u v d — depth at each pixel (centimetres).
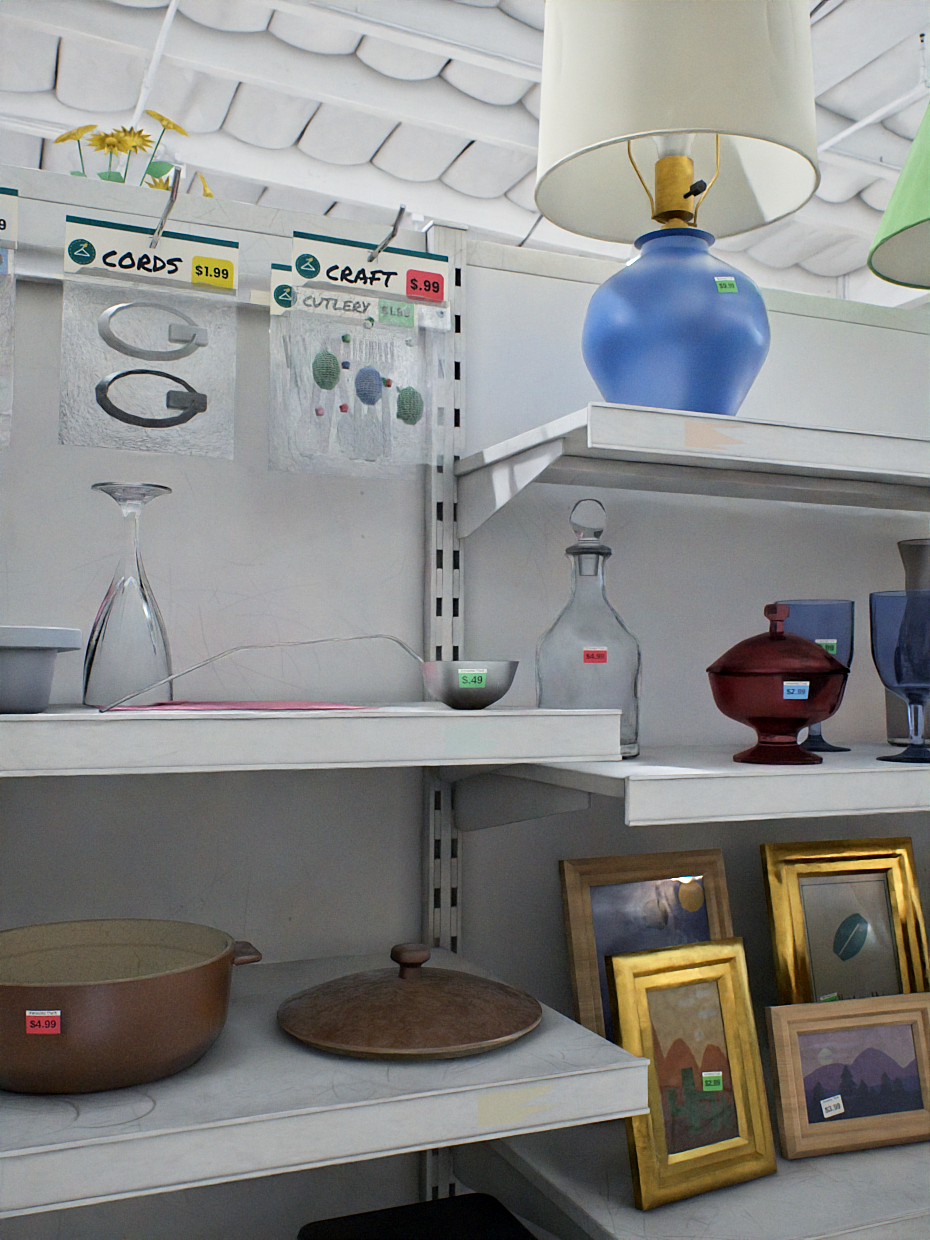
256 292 117.8
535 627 132.4
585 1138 112.1
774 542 145.6
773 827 143.9
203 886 117.0
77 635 82.8
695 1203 98.5
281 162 927.8
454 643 126.4
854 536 150.5
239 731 80.5
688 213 117.7
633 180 132.2
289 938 120.2
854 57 757.5
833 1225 94.7
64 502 113.3
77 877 112.4
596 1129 114.3
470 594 129.5
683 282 109.5
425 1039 87.5
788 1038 109.4
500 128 834.5
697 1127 101.7
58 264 110.5
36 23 716.1
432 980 96.3
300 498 122.4
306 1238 96.4
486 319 131.5
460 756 86.8
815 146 113.1
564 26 113.0
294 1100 79.3
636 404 113.6
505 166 932.4
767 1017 110.6
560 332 135.1
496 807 115.6
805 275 1124.8
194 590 117.8
